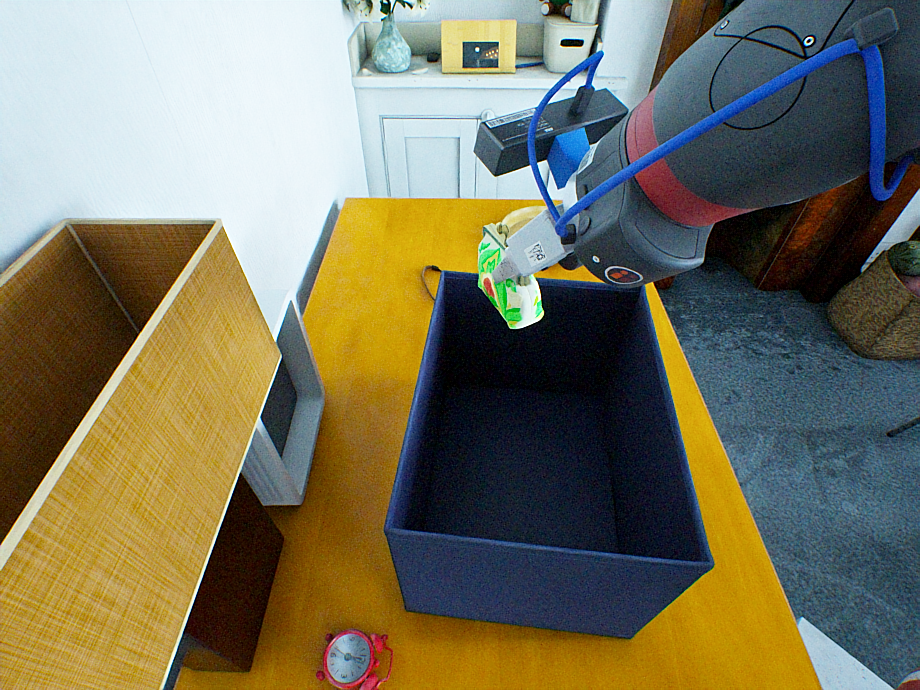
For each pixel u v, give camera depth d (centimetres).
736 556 67.5
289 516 71.6
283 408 78.3
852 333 195.7
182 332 36.5
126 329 51.4
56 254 41.7
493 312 75.5
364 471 77.0
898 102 16.5
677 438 50.9
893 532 143.1
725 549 68.2
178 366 36.0
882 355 190.5
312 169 119.7
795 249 206.9
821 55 15.7
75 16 45.0
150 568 32.4
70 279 43.4
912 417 173.2
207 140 69.9
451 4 165.9
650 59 156.5
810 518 146.5
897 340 184.3
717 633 60.7
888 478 155.9
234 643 53.4
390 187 189.7
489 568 47.4
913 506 148.9
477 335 79.6
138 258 45.6
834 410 175.6
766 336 203.0
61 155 44.0
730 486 75.2
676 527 49.2
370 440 81.1
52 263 41.3
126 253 45.2
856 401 178.5
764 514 147.5
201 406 39.1
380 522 71.1
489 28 157.0
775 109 18.5
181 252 45.0
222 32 73.3
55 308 41.8
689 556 45.5
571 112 34.4
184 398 36.7
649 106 24.4
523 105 166.2
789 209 201.6
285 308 66.4
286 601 63.3
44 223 42.3
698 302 218.4
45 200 42.4
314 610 62.6
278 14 95.4
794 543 141.1
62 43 43.6
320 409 83.9
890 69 16.0
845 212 194.5
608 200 27.5
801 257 211.3
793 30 17.3
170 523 34.8
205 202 69.8
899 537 141.9
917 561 136.9
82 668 26.3
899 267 179.4
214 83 71.4
